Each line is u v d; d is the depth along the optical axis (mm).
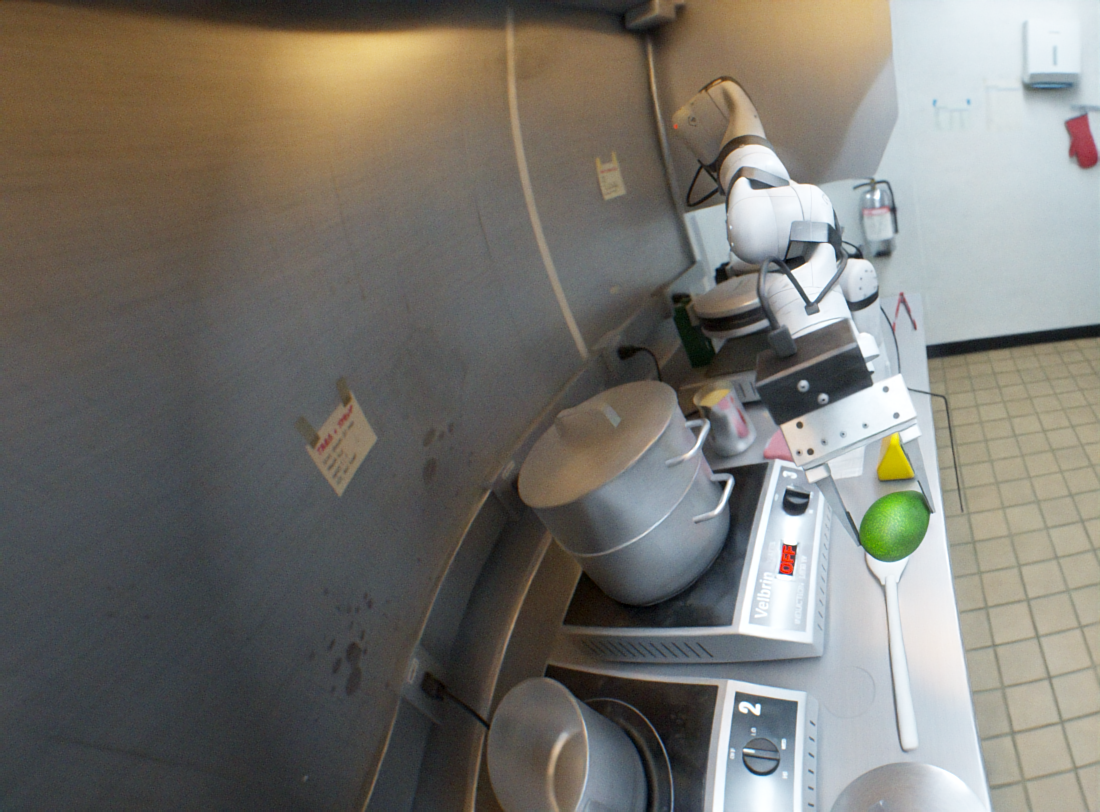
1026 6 1895
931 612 596
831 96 1129
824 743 436
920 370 1129
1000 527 1827
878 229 2278
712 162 508
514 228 498
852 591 623
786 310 357
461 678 240
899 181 2316
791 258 421
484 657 308
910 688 495
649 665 485
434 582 254
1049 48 1946
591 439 422
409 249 240
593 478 377
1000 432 2331
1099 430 2314
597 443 416
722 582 513
